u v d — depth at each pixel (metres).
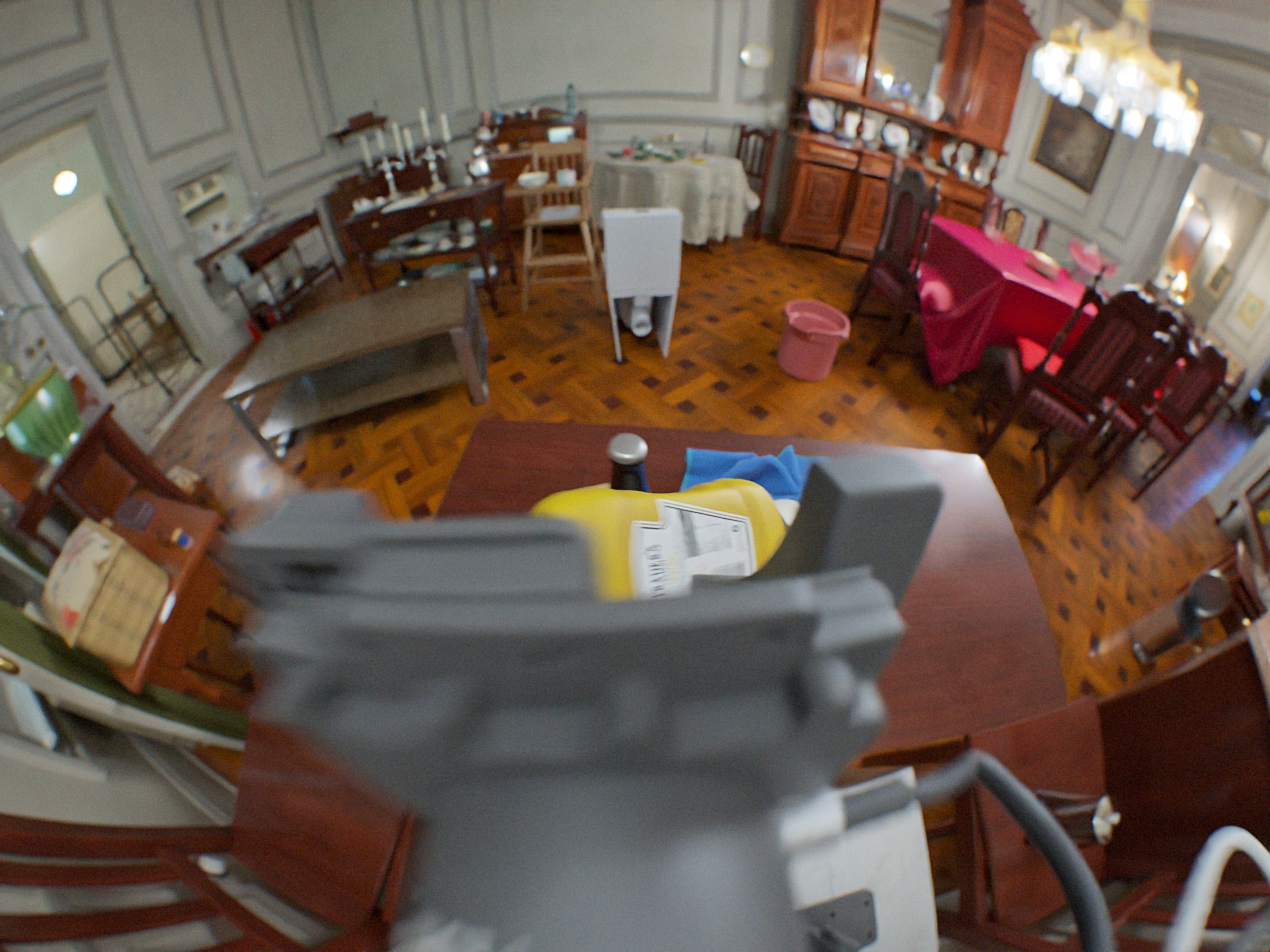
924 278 1.560
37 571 0.502
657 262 1.564
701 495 0.175
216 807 0.496
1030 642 0.335
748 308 2.319
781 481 0.460
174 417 1.888
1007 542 0.431
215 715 0.631
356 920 0.304
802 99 2.374
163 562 0.443
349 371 1.718
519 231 3.489
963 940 0.255
